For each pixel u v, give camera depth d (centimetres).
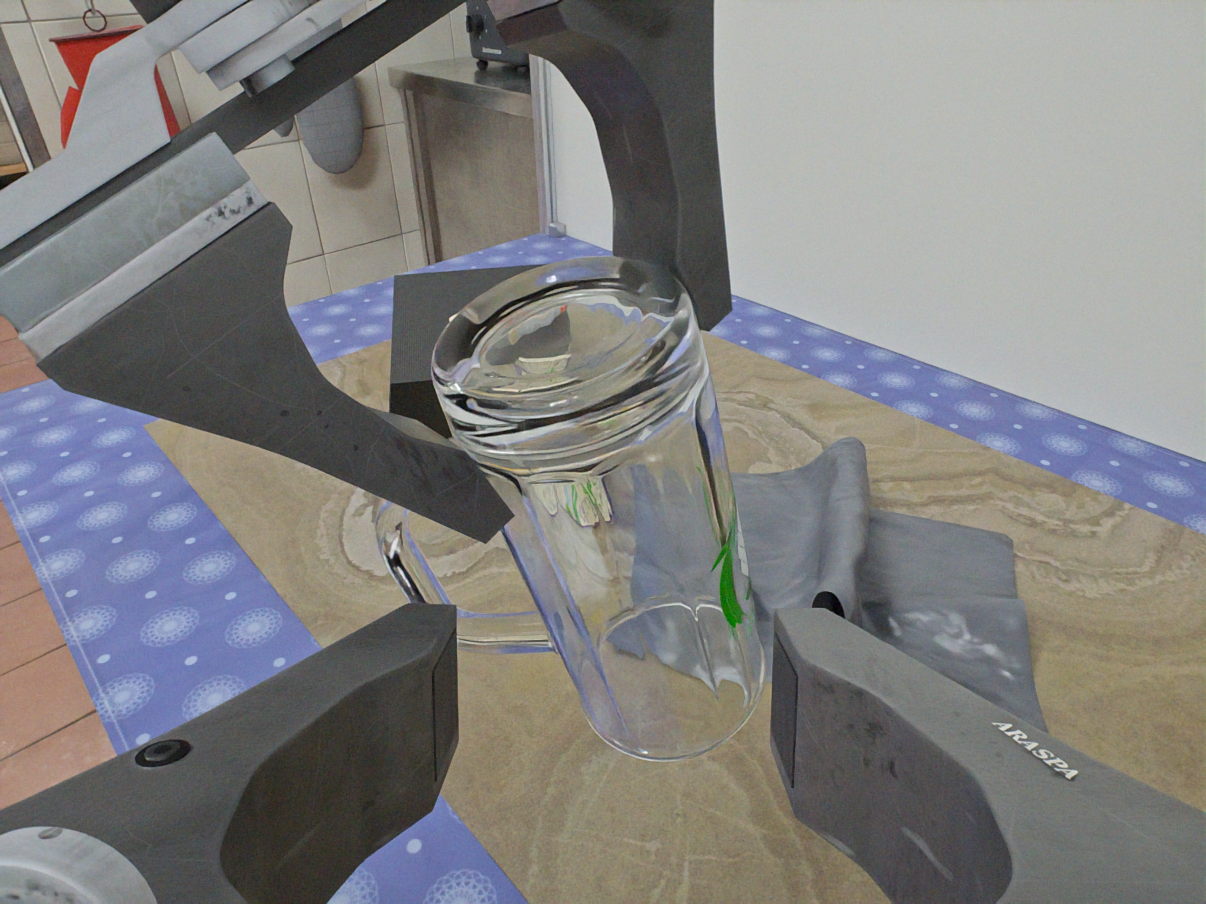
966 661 47.5
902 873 9.9
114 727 45.4
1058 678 46.9
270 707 9.9
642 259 18.7
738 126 87.4
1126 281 64.9
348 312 94.7
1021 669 46.6
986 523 59.1
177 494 64.3
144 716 46.0
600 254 110.1
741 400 75.0
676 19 16.0
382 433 14.6
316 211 174.7
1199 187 59.0
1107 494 62.3
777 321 90.5
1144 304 64.6
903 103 73.0
